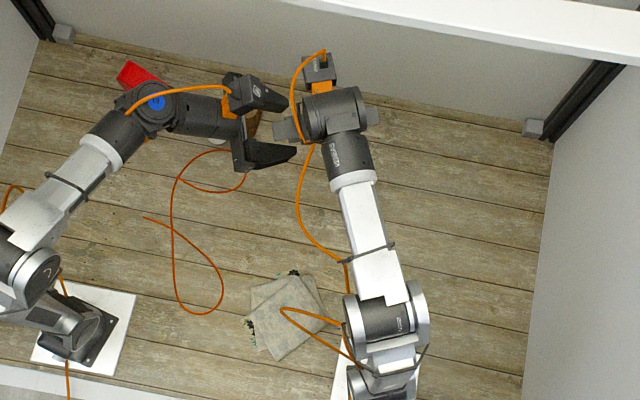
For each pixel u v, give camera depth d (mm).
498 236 1369
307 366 1306
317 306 1309
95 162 965
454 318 1330
